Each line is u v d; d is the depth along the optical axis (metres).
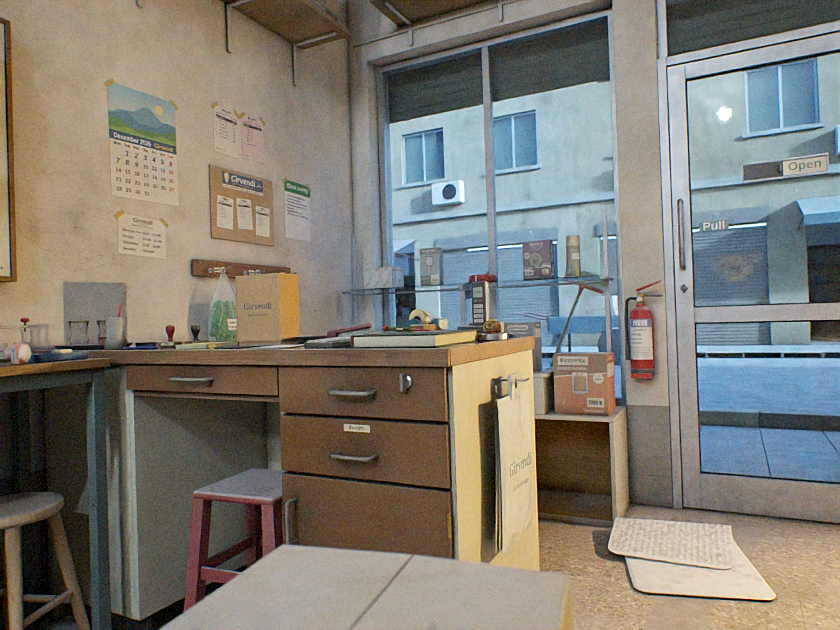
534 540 1.735
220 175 2.660
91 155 2.131
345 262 3.515
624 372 2.992
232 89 2.753
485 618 0.373
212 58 2.652
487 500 1.421
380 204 3.638
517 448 1.488
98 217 2.146
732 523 2.576
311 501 1.421
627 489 2.826
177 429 1.869
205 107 2.606
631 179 2.872
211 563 1.775
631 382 2.877
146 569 1.755
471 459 1.344
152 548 1.775
